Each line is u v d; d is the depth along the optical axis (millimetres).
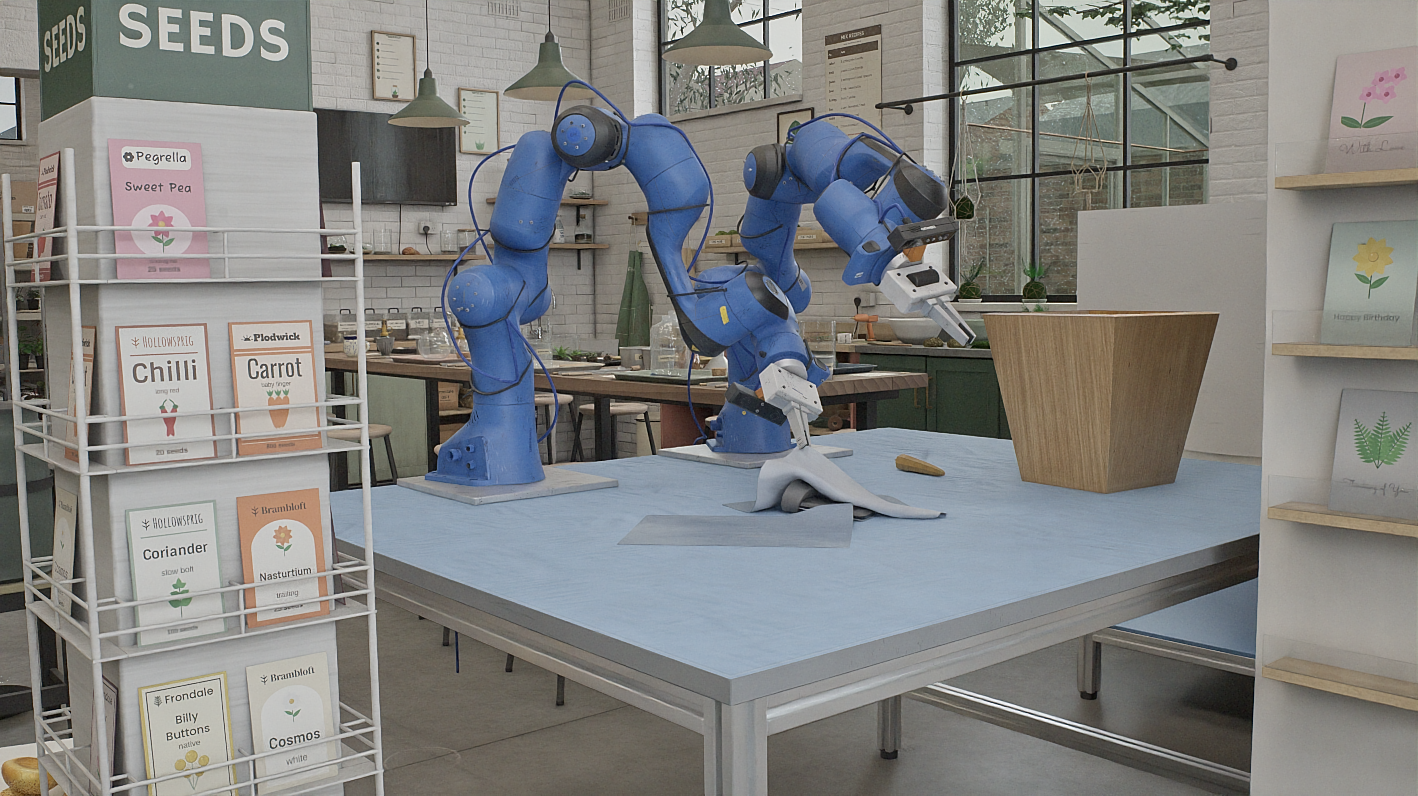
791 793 2978
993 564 1608
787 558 1663
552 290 8435
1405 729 1473
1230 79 5292
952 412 5884
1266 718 1608
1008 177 6446
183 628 1146
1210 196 5403
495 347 2215
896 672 1325
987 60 6495
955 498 2111
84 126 1101
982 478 2324
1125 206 5946
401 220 7942
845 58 6964
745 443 2620
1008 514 1956
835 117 7052
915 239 1863
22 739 3349
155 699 1143
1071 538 1764
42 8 1216
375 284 7853
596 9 8711
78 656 1242
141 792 1140
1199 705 3539
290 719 1222
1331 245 1501
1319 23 1499
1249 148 5250
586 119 2096
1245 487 2174
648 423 5920
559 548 1744
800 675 1207
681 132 2167
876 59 6793
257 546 1194
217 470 1172
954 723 3440
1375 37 1450
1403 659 1471
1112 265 3447
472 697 3713
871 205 1972
